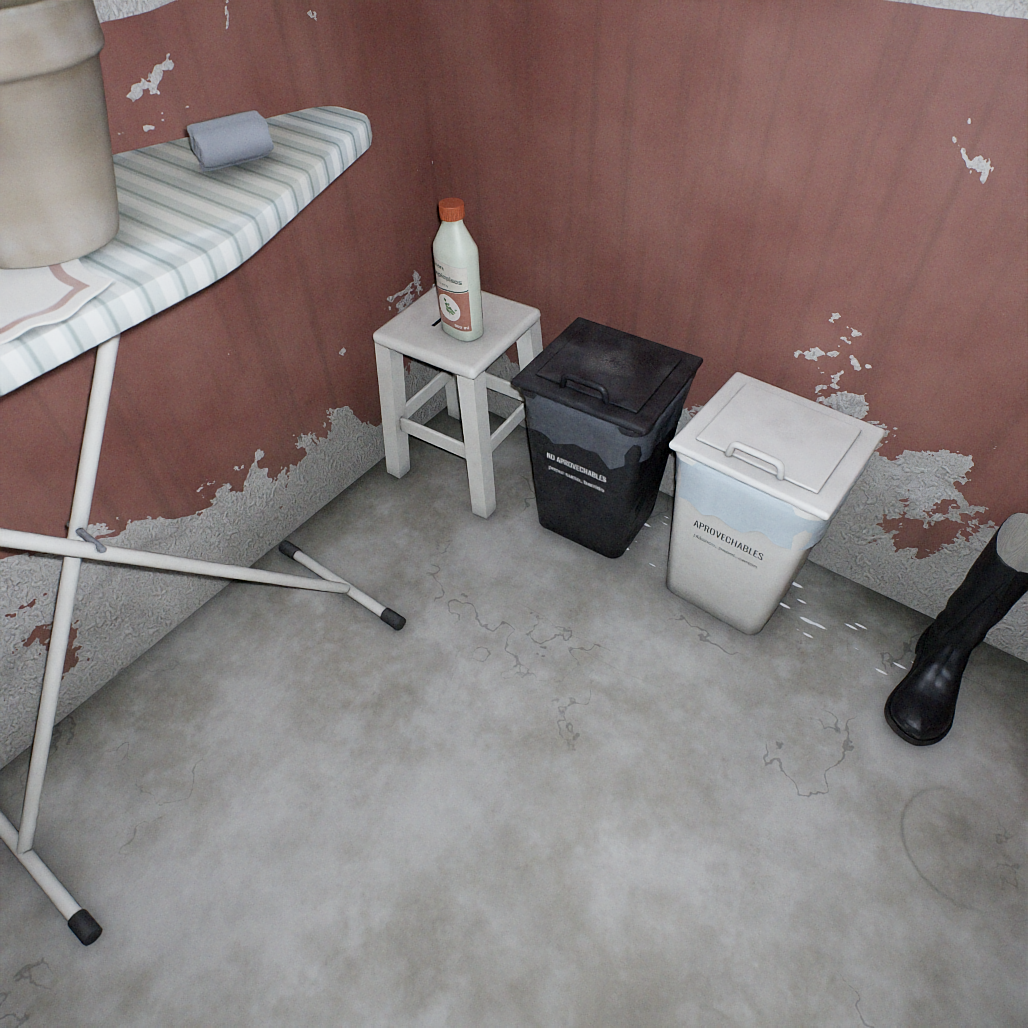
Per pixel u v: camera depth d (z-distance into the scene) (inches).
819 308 45.71
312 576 59.95
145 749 49.96
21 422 40.24
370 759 49.05
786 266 45.32
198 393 49.01
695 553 52.37
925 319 42.19
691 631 55.35
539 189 53.13
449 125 54.51
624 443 49.02
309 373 56.69
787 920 41.80
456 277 51.20
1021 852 43.98
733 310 49.55
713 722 50.24
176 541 53.13
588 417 49.02
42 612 46.58
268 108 44.12
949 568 51.90
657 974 40.15
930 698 48.81
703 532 50.19
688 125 43.58
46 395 40.72
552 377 50.64
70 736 50.76
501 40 47.59
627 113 45.44
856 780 47.23
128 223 30.61
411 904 42.88
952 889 42.69
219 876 44.22
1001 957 40.28
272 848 45.26
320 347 56.44
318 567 59.34
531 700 51.74
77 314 25.84
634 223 50.04
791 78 38.68
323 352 56.94
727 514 46.90
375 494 66.28
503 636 55.48
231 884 43.89
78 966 41.14
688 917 42.04
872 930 41.35
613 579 58.93
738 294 48.56
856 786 46.96
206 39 39.39
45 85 23.57
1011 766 47.60
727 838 44.97
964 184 36.90
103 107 26.63
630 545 61.35
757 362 50.96
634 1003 39.26
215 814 46.79
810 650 53.95
